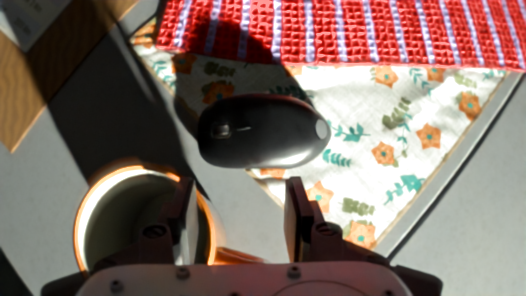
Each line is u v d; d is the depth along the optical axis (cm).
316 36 31.6
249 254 25.4
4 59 30.0
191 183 16.9
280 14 31.8
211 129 28.2
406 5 32.8
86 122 29.4
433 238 28.8
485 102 31.5
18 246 26.9
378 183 29.4
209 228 18.8
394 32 32.1
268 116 27.4
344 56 31.3
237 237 28.2
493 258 28.6
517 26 33.4
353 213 28.8
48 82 29.7
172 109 30.0
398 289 9.7
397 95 31.1
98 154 28.9
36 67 29.9
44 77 29.7
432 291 11.5
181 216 14.2
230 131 27.8
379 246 28.5
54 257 27.0
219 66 30.8
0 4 31.1
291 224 15.8
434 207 29.4
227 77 30.6
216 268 10.5
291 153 27.3
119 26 31.4
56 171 28.4
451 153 30.3
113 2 31.6
